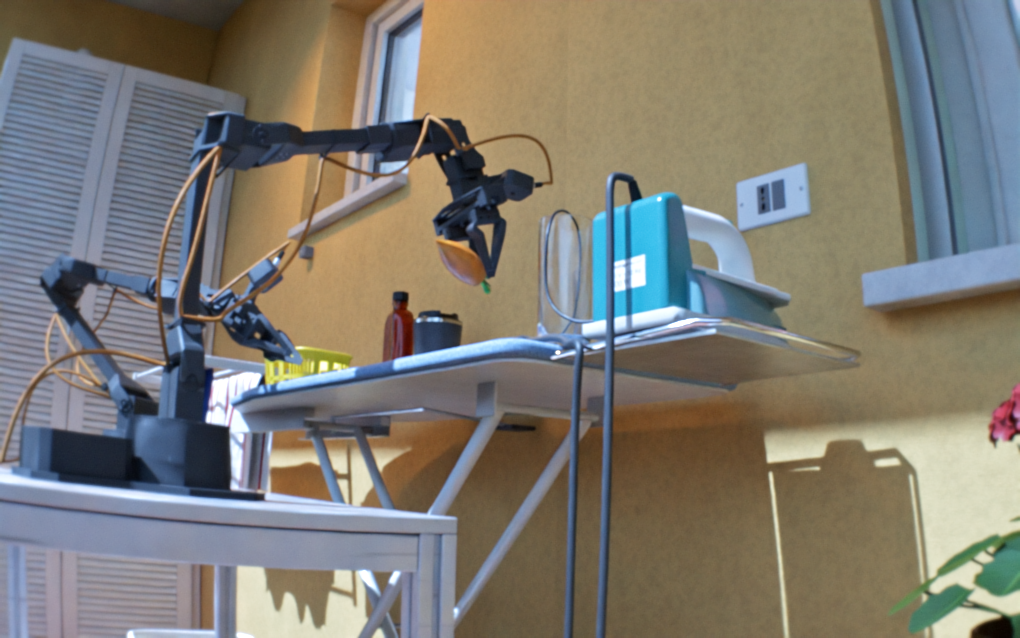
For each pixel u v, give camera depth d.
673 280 0.740
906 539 0.850
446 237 1.190
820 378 0.983
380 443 1.782
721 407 1.098
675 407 1.161
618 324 0.770
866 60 0.984
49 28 3.128
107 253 2.594
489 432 1.008
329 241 2.153
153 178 2.725
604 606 0.694
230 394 2.070
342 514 0.738
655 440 1.180
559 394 1.087
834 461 0.947
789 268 1.045
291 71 2.663
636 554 1.169
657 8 1.313
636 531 1.177
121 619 2.414
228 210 2.934
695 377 0.948
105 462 0.767
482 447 1.018
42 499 0.592
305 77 2.539
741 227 1.111
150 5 3.408
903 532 0.855
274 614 2.117
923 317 0.882
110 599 2.410
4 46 2.981
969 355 0.828
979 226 1.058
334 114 2.460
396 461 1.719
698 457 1.114
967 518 0.795
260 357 2.425
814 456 0.970
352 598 1.787
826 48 1.037
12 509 0.577
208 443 0.853
